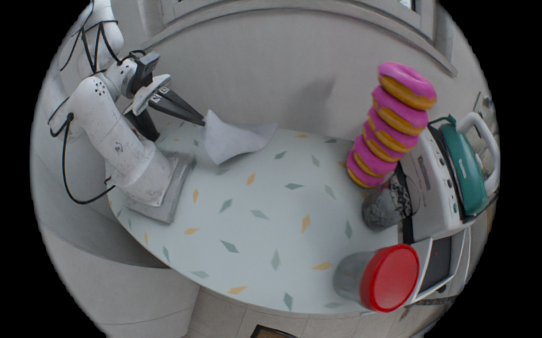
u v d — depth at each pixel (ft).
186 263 0.635
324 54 0.896
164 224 0.781
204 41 0.982
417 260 0.238
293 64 1.049
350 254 0.610
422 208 0.505
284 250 0.679
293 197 0.861
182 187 0.952
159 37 0.848
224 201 0.876
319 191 0.868
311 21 0.700
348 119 1.316
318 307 0.454
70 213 0.449
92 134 0.359
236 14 0.749
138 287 0.825
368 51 0.724
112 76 0.473
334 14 0.591
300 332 1.619
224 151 0.943
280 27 0.803
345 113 1.275
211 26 0.851
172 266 0.613
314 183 0.904
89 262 0.324
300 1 0.543
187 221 0.799
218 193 0.911
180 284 1.666
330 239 0.684
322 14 0.624
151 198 0.804
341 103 1.206
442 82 0.457
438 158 0.460
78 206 0.760
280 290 0.545
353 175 0.839
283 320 1.910
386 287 0.228
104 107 0.382
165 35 0.839
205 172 1.018
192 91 1.513
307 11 0.638
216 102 1.591
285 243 0.702
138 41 0.892
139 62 0.475
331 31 0.718
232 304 2.223
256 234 0.744
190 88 1.479
